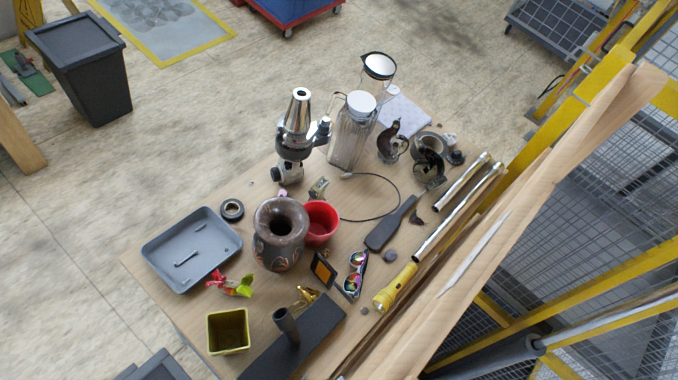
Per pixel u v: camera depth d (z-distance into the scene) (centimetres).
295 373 93.0
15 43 229.0
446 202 124.2
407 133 138.8
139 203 193.1
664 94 106.0
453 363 312.9
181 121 223.2
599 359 189.6
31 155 183.5
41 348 154.4
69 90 190.7
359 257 108.9
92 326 161.8
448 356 268.3
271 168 116.0
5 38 228.5
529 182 77.1
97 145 205.1
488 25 336.1
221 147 219.3
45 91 215.3
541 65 320.6
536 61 322.2
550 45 308.5
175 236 104.1
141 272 98.1
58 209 183.9
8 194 183.0
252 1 267.6
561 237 232.9
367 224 117.8
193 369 160.8
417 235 119.2
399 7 324.2
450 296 54.4
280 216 94.4
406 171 131.2
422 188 128.8
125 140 209.8
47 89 216.2
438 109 269.7
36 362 151.8
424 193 127.9
